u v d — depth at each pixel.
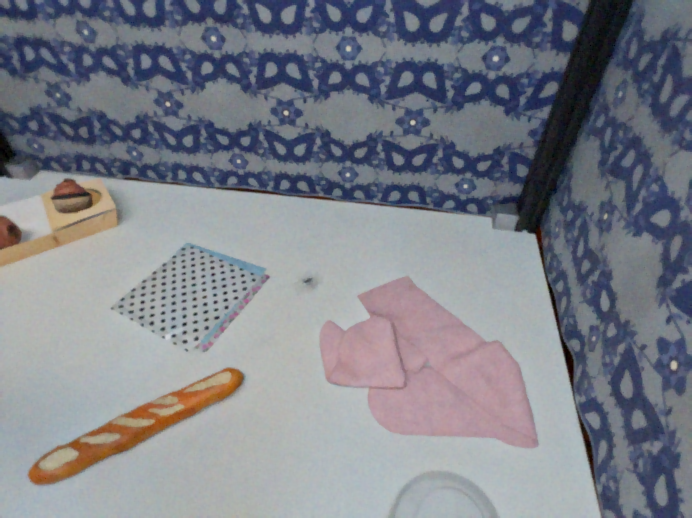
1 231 0.681
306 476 0.463
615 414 0.449
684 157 0.384
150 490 0.450
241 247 0.733
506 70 0.615
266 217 0.794
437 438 0.495
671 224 0.399
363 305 0.640
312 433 0.498
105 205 0.744
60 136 0.837
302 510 0.438
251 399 0.528
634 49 0.499
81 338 0.591
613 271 0.489
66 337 0.592
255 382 0.546
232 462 0.472
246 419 0.509
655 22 0.458
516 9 0.560
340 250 0.730
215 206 0.817
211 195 0.844
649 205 0.429
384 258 0.717
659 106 0.435
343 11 0.595
